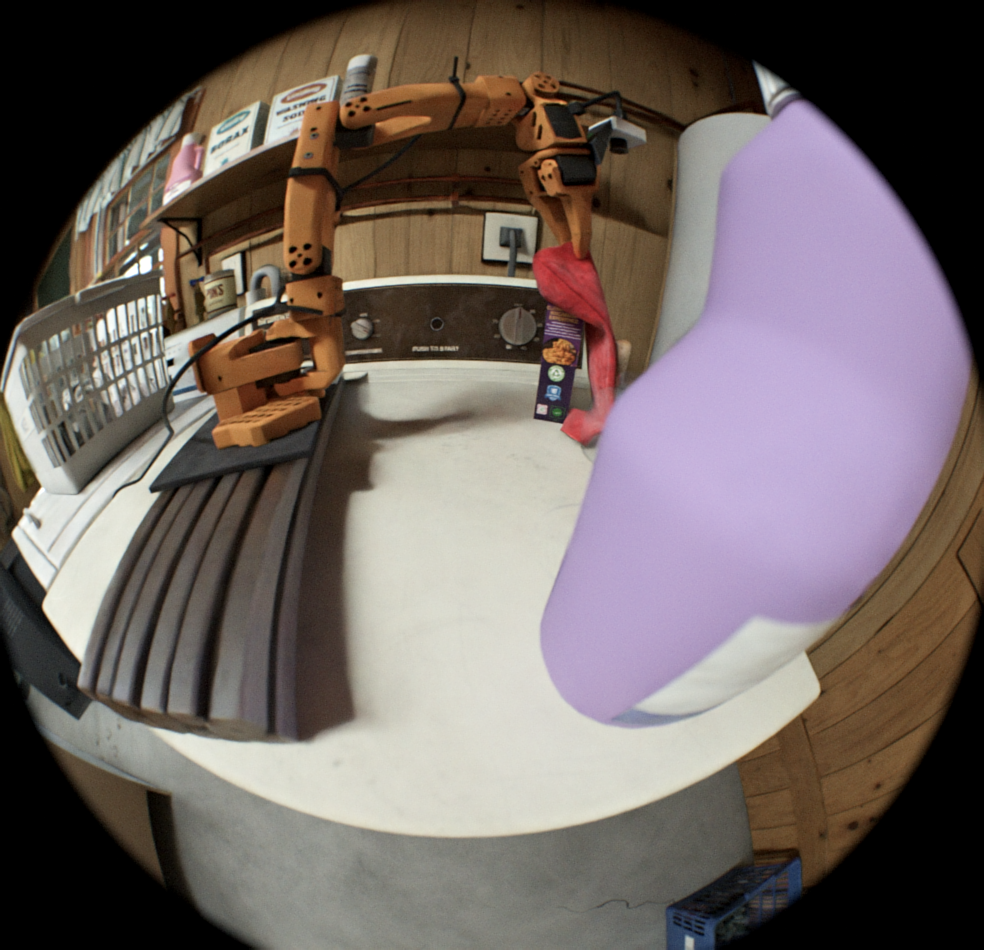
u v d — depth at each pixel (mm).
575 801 69
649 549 52
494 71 189
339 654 113
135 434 273
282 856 271
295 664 104
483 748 88
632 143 107
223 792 365
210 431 186
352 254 512
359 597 138
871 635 224
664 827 423
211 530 110
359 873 310
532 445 274
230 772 55
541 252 199
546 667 110
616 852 389
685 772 71
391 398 359
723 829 334
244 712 55
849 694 236
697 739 81
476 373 465
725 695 57
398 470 230
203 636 69
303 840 350
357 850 377
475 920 219
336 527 176
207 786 349
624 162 364
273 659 90
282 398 190
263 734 65
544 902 271
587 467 250
